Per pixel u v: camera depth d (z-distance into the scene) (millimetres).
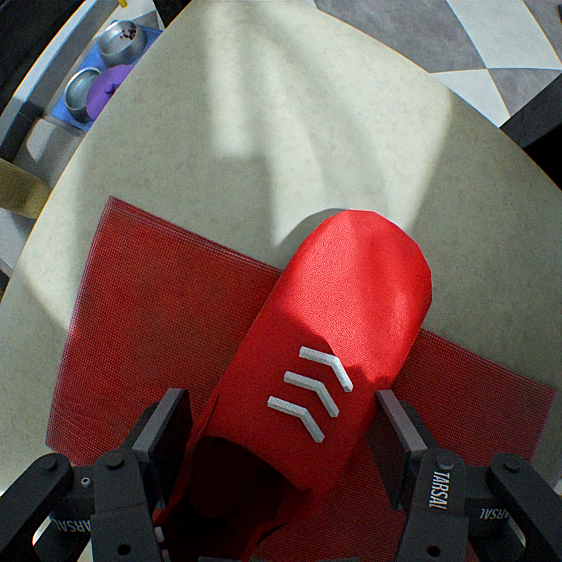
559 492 542
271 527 85
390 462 82
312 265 114
